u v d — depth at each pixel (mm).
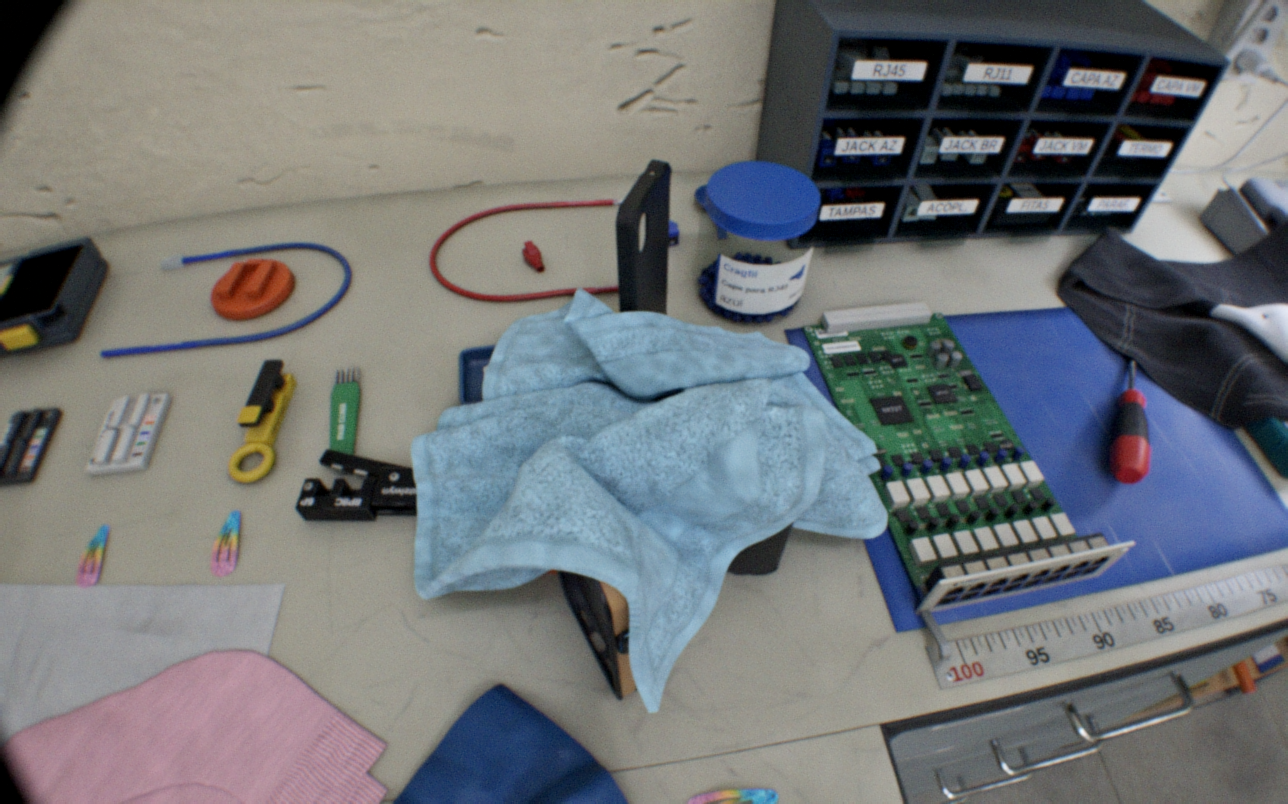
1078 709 555
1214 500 466
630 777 343
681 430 292
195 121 558
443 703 361
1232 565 434
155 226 621
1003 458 466
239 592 392
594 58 592
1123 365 550
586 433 412
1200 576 428
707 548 347
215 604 386
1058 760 582
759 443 293
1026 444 491
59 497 424
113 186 585
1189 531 448
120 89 515
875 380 519
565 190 672
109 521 416
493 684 369
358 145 615
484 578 321
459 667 374
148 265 583
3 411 469
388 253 600
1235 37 568
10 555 393
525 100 612
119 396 484
